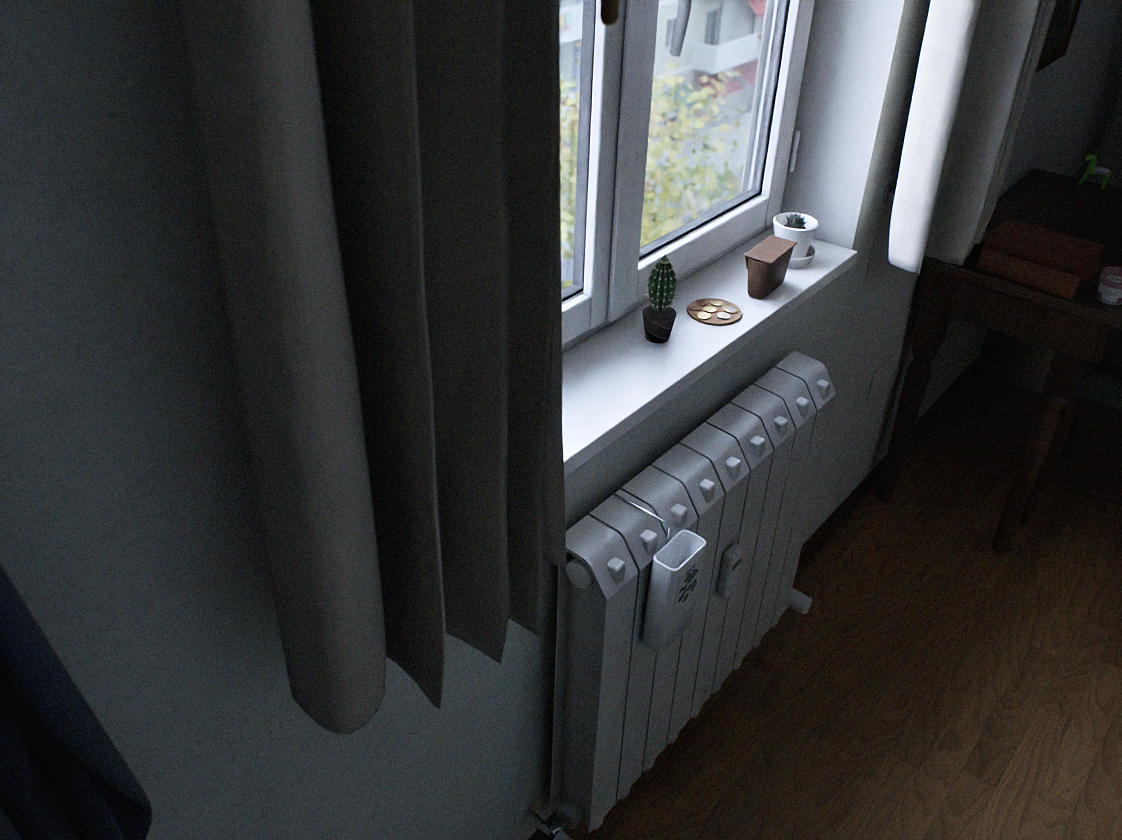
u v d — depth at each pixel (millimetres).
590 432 1386
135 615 860
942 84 1619
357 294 761
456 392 849
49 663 653
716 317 1672
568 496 1403
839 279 1944
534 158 748
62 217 674
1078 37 2717
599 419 1414
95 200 688
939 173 1682
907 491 2783
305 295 644
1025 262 2182
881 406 2564
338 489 750
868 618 2365
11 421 702
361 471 778
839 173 1883
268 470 758
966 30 1560
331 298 670
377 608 870
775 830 1888
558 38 683
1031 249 2163
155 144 707
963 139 1720
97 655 844
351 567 801
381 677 927
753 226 1890
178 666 925
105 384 750
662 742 1801
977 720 2118
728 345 1608
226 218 641
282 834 1166
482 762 1515
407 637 953
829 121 1851
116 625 848
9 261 657
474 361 813
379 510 896
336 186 713
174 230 746
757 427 1642
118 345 746
